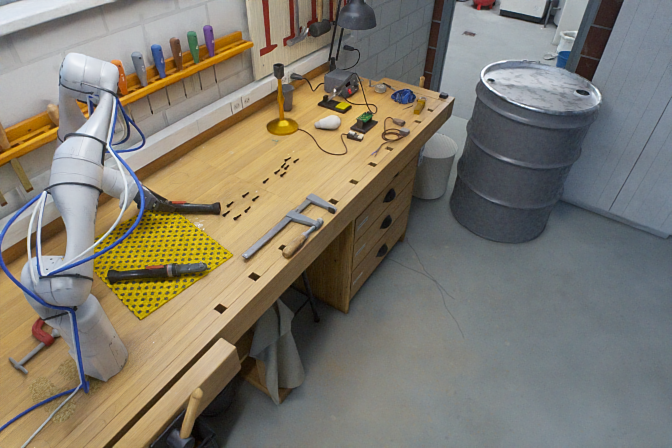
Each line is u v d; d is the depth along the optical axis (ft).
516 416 5.797
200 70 4.926
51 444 2.692
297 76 6.174
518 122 6.731
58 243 4.059
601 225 8.786
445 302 7.244
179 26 4.521
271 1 5.379
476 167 7.810
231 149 5.327
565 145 6.878
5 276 3.733
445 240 8.356
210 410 5.522
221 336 3.447
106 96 2.779
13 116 3.470
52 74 3.610
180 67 4.530
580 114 6.463
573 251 8.202
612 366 6.368
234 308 3.557
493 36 17.340
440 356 6.482
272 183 4.828
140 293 3.627
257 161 5.144
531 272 7.780
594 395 6.021
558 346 6.630
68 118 2.996
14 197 3.736
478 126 7.487
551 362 6.420
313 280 6.994
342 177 4.940
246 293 3.676
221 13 4.928
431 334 6.771
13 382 2.996
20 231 3.741
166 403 2.939
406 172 6.763
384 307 7.144
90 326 2.701
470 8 20.298
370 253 6.811
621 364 6.393
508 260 7.993
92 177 2.633
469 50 16.021
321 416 5.768
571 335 6.783
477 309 7.146
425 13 9.867
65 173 2.537
